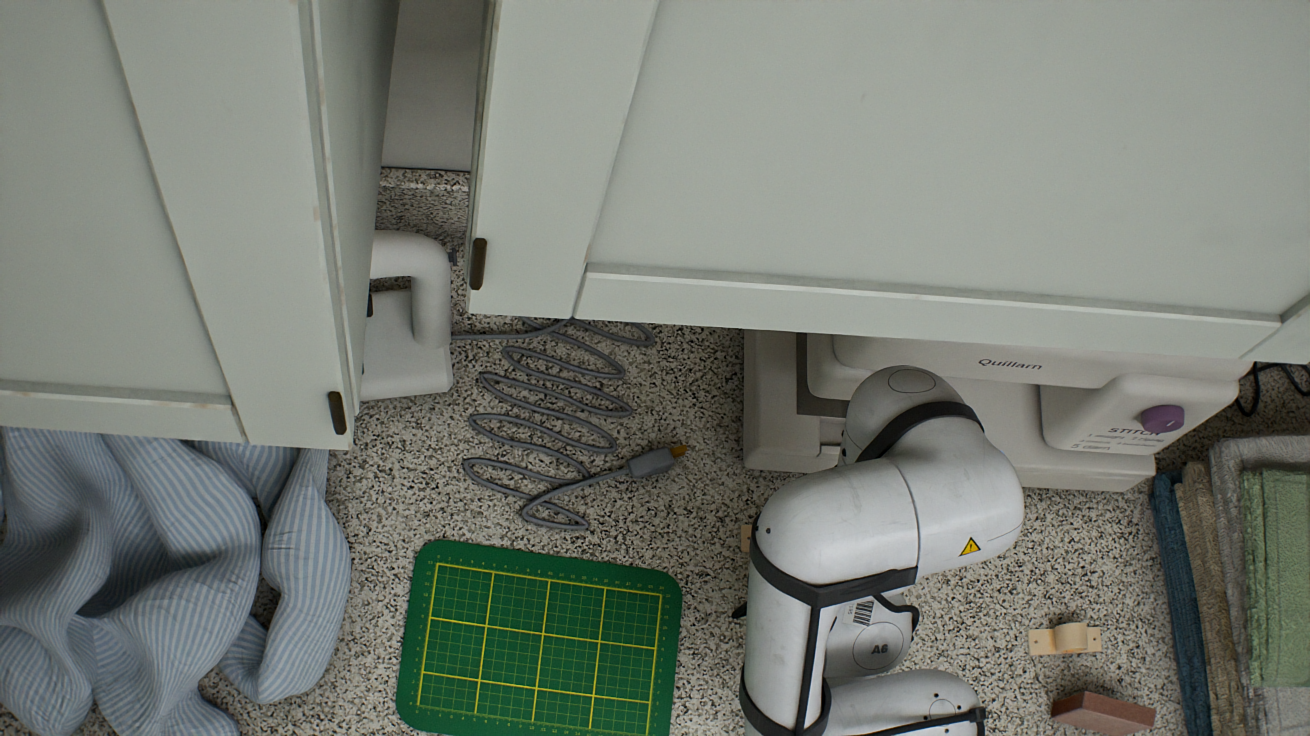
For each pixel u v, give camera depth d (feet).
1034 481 4.234
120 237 1.641
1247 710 3.759
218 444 3.834
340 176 1.722
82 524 3.475
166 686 3.352
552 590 3.954
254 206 1.522
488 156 1.922
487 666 3.836
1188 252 2.270
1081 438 3.981
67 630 3.435
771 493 4.188
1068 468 4.118
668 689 3.898
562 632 3.911
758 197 2.099
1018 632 4.146
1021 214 2.147
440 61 3.526
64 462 3.641
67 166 1.466
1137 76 1.760
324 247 1.645
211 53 1.229
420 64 3.536
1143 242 2.236
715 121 1.890
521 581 3.948
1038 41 1.693
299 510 3.627
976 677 4.069
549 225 2.124
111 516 3.746
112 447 3.632
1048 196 2.088
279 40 1.216
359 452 4.019
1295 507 3.815
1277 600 3.687
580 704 3.839
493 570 3.946
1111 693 4.117
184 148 1.393
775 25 1.674
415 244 3.516
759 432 3.994
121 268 1.727
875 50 1.723
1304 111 1.820
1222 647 3.946
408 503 3.987
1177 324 2.508
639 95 1.826
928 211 2.140
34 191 1.518
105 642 3.529
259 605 3.793
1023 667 4.105
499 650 3.860
